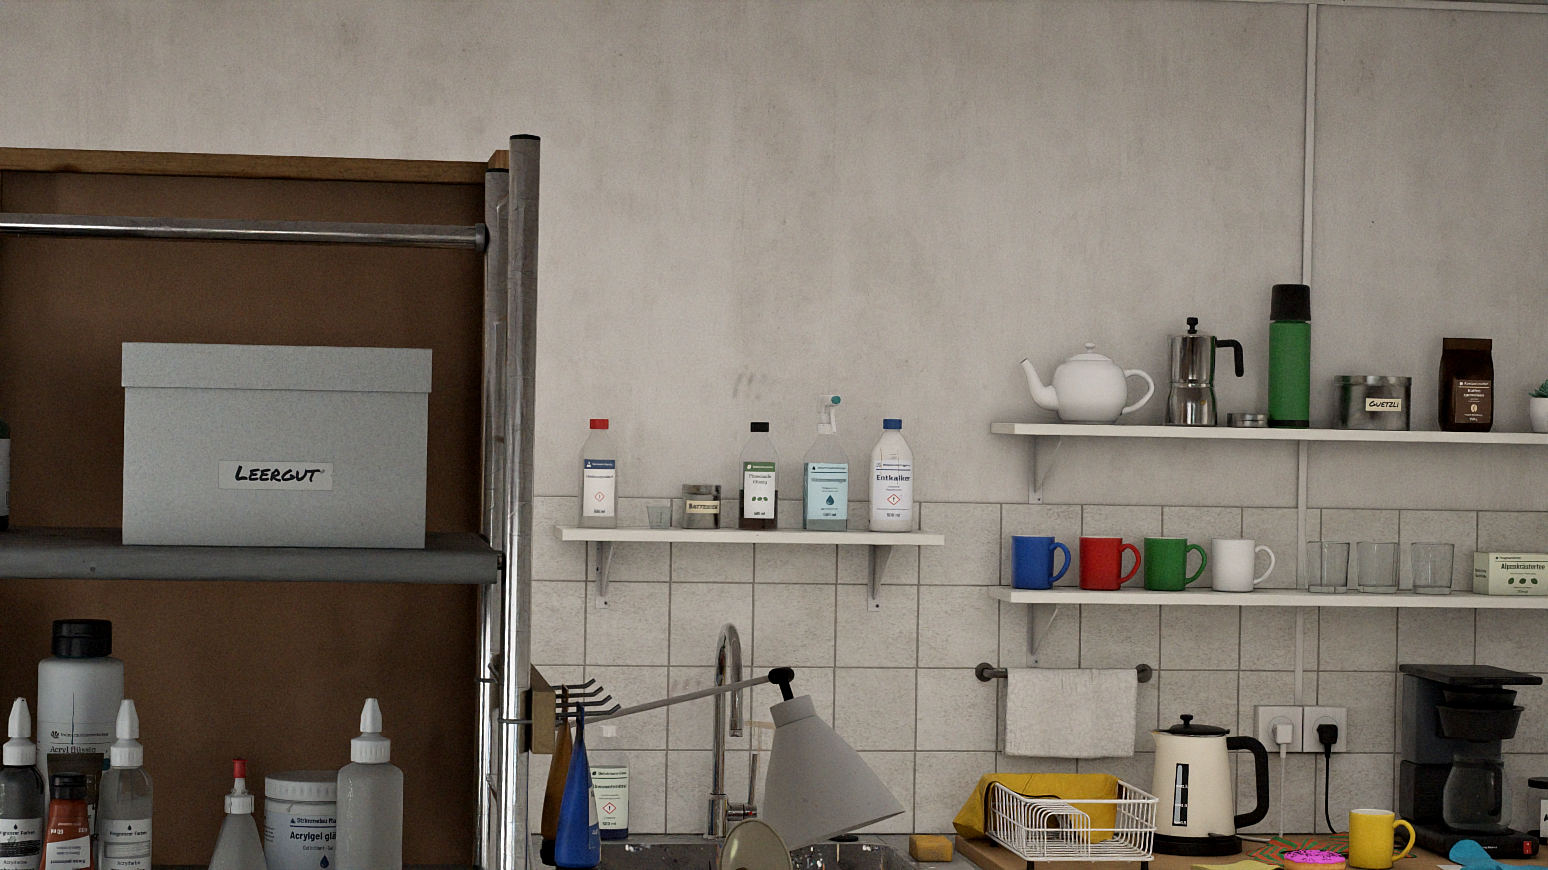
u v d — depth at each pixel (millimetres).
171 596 3165
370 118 5641
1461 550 5937
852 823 3394
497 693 2883
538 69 5683
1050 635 5825
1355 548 5908
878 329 5778
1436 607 5932
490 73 5671
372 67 5640
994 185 5806
